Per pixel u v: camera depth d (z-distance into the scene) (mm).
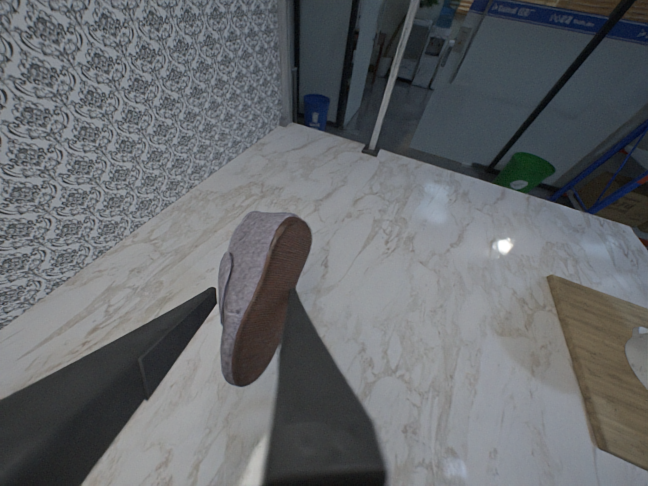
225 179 606
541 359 384
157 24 368
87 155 348
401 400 325
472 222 599
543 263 530
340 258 477
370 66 4664
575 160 2077
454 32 3840
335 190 625
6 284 316
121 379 75
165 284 400
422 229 561
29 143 288
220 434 282
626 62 1560
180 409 293
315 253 479
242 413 297
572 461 300
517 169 1857
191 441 275
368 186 654
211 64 487
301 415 63
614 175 1688
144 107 397
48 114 294
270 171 651
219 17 463
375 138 738
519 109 1970
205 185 582
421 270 479
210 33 458
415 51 3947
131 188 428
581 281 507
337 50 2180
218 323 367
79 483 61
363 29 2071
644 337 394
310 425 60
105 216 404
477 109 2088
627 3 1376
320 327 380
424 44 4010
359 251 495
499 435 310
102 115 346
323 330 378
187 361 328
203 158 564
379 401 322
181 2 388
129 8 328
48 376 71
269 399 310
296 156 717
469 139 2294
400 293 438
